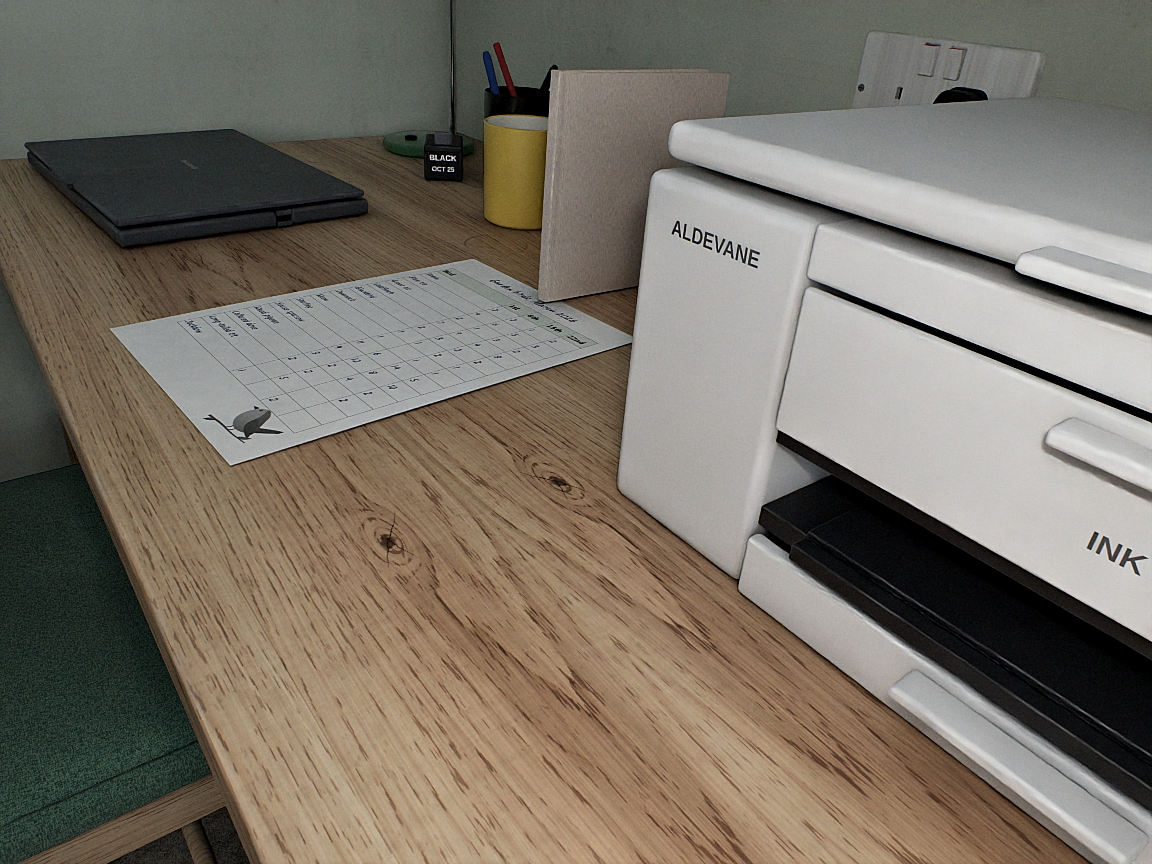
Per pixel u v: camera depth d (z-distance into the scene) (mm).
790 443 330
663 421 383
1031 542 254
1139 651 242
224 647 321
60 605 693
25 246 689
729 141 317
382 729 292
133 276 647
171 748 588
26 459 1095
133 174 807
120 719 593
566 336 600
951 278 255
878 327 277
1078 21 562
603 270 672
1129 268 218
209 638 324
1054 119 416
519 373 541
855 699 319
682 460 380
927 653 290
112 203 721
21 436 1079
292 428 463
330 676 312
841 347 291
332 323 591
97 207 717
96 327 562
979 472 261
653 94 624
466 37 1156
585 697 311
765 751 295
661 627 347
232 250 714
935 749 301
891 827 272
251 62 1049
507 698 308
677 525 395
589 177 623
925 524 289
